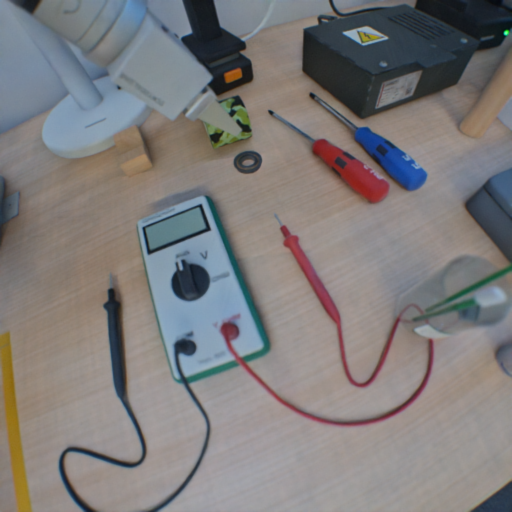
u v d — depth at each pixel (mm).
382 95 313
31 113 431
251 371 172
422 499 169
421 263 252
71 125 364
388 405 202
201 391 220
